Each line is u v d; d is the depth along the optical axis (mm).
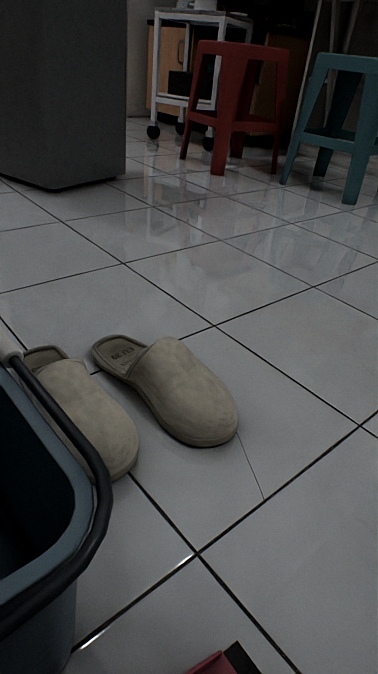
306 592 387
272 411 584
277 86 1589
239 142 1959
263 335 741
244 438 538
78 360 525
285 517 450
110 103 1314
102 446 442
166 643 343
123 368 605
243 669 332
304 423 570
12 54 1114
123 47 1265
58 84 1141
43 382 487
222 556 408
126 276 877
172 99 2040
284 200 1465
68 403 475
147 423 544
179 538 420
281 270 975
